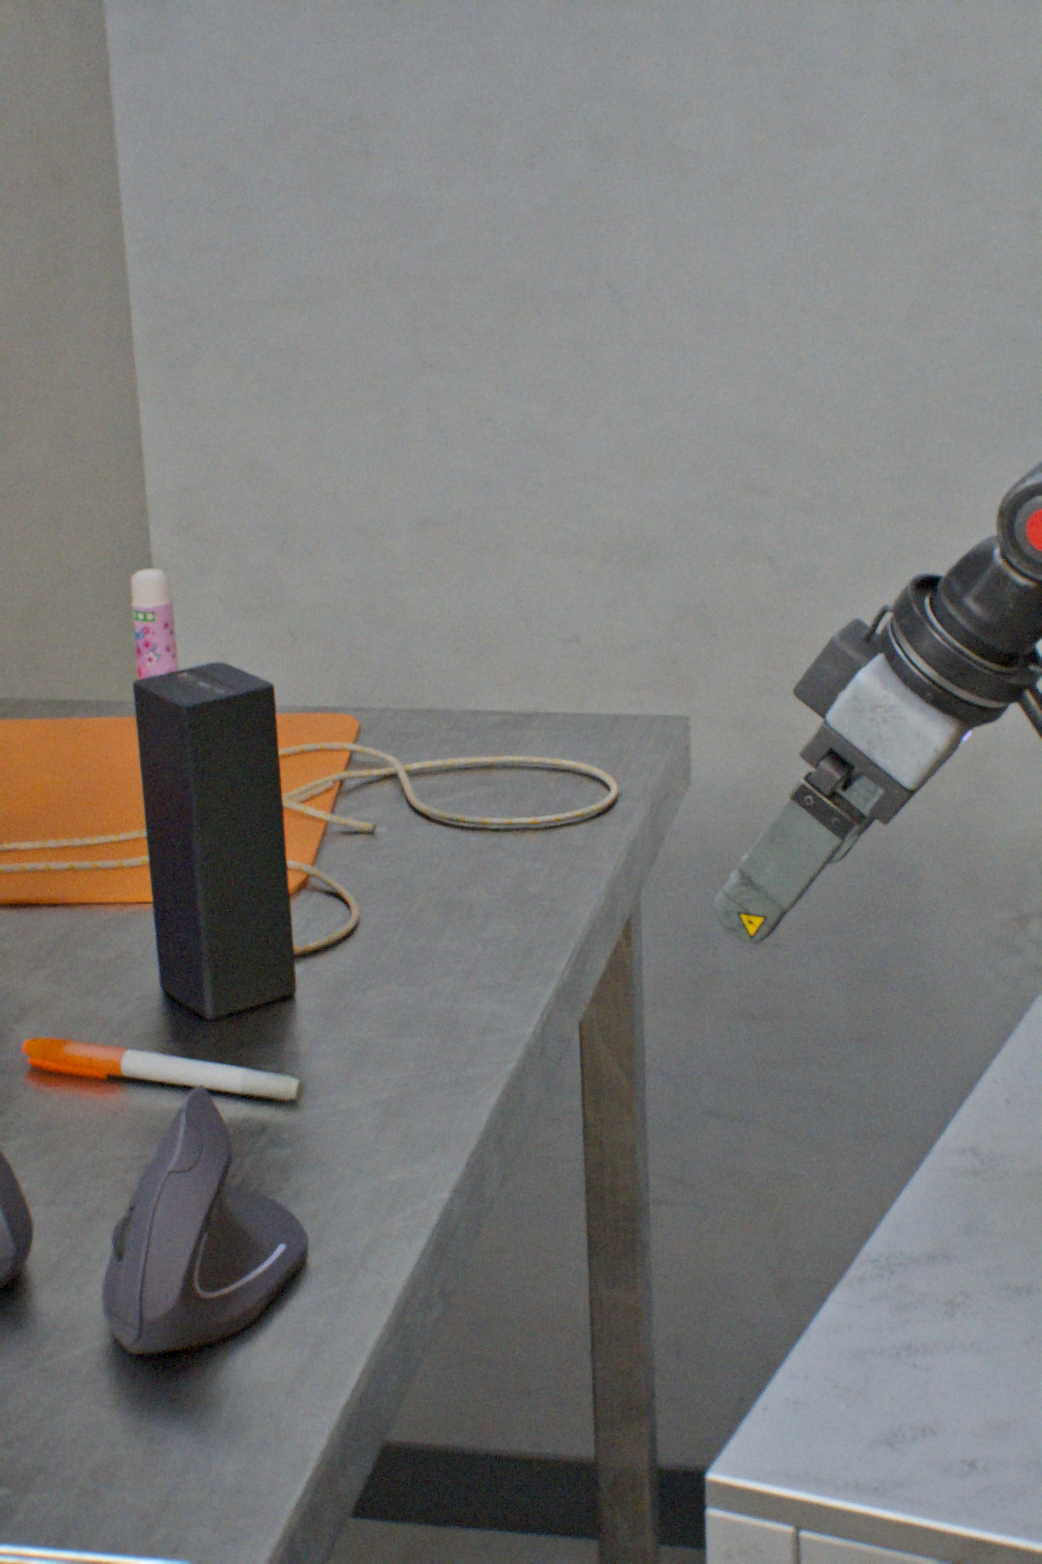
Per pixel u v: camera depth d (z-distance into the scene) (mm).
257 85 2133
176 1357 1060
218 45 2129
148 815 1352
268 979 1362
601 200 2108
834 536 2155
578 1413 2459
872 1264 1268
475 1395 2474
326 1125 1239
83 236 2110
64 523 2091
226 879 1334
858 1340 1207
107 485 2175
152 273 2199
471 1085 1271
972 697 1205
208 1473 986
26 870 1536
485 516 2208
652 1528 1914
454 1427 2490
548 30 2075
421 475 2207
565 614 2220
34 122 2012
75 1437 1012
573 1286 2418
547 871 1516
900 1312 1227
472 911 1467
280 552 2253
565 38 2074
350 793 1647
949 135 2040
